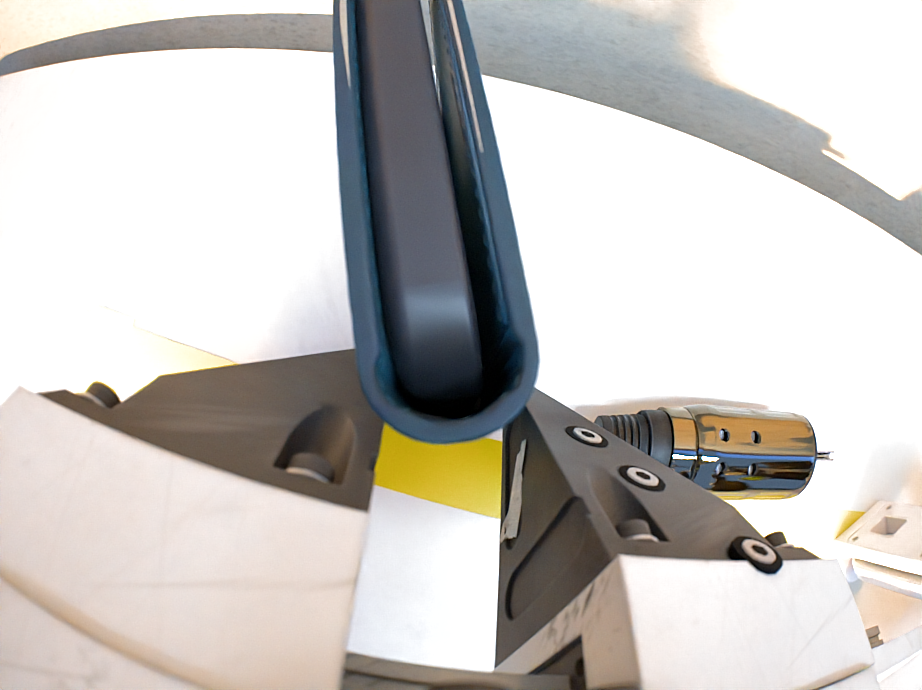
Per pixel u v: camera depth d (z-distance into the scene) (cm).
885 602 18.1
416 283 5.5
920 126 16.1
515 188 22.3
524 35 24.1
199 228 22.2
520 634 6.1
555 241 21.8
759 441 16.5
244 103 23.4
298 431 5.8
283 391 6.6
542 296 21.4
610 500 6.6
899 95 15.3
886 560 14.5
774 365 20.8
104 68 24.7
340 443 6.0
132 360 21.1
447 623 19.1
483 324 8.7
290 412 6.0
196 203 22.5
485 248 5.9
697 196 22.2
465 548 19.7
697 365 20.8
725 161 22.6
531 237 21.9
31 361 21.2
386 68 6.0
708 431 16.7
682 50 21.1
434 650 18.9
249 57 24.1
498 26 23.8
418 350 5.6
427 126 5.8
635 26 20.7
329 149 22.8
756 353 20.9
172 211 22.4
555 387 20.8
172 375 5.8
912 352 20.7
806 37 16.0
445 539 19.8
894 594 18.1
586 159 22.5
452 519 19.9
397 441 20.5
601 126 22.9
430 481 20.2
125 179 22.9
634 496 6.5
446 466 20.3
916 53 12.0
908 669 16.6
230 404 5.6
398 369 5.9
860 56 14.9
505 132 22.8
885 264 21.6
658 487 6.9
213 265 21.9
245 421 5.4
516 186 22.3
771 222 22.0
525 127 22.8
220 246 22.0
